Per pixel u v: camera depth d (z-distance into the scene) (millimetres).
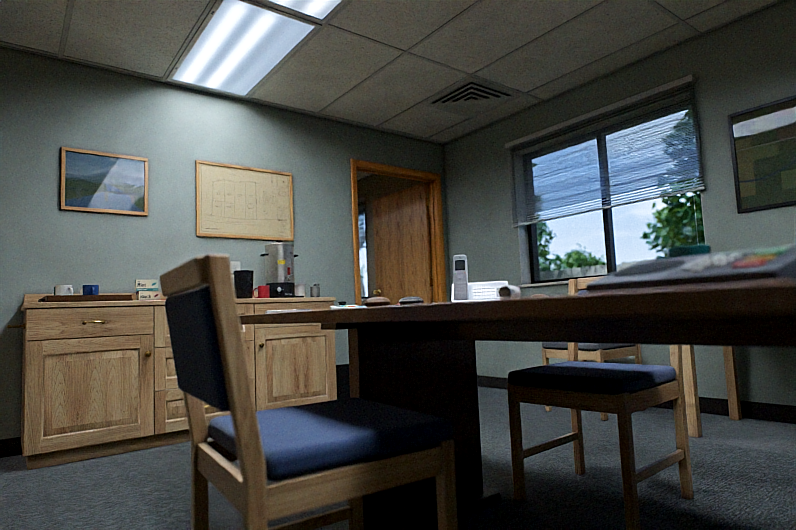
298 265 4165
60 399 2702
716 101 3251
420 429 1094
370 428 1076
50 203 3178
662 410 3408
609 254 3948
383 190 6129
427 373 1822
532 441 2767
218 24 2967
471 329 1572
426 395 1810
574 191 4013
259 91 3883
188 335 1035
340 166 4504
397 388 1736
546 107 4284
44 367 2679
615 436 2796
